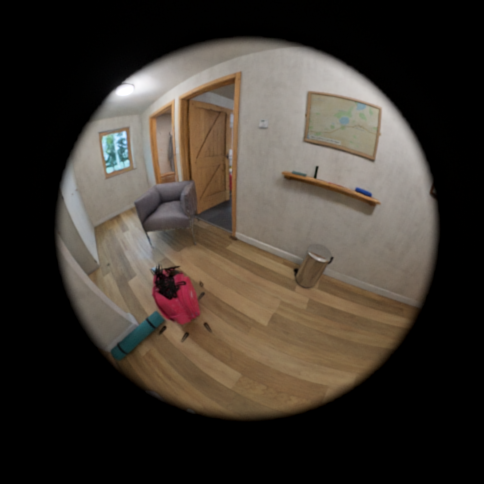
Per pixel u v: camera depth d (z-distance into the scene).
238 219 1.759
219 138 2.168
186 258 1.537
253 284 1.310
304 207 1.225
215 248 1.728
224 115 1.968
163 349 0.665
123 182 2.282
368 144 0.647
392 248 0.839
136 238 1.747
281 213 1.391
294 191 1.205
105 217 2.092
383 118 0.460
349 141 0.727
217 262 1.531
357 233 1.025
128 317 0.706
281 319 0.997
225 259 1.580
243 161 1.327
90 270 1.002
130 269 1.253
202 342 0.790
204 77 0.941
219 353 0.732
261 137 1.102
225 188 2.876
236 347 0.786
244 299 1.162
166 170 3.239
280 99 0.820
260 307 1.098
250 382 0.551
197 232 1.995
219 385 0.515
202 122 1.720
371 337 0.677
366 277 1.120
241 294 1.206
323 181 0.955
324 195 1.067
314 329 0.889
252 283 1.320
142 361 0.517
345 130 0.700
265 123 0.993
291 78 0.656
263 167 1.250
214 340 0.818
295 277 1.391
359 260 1.108
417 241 0.630
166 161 3.119
